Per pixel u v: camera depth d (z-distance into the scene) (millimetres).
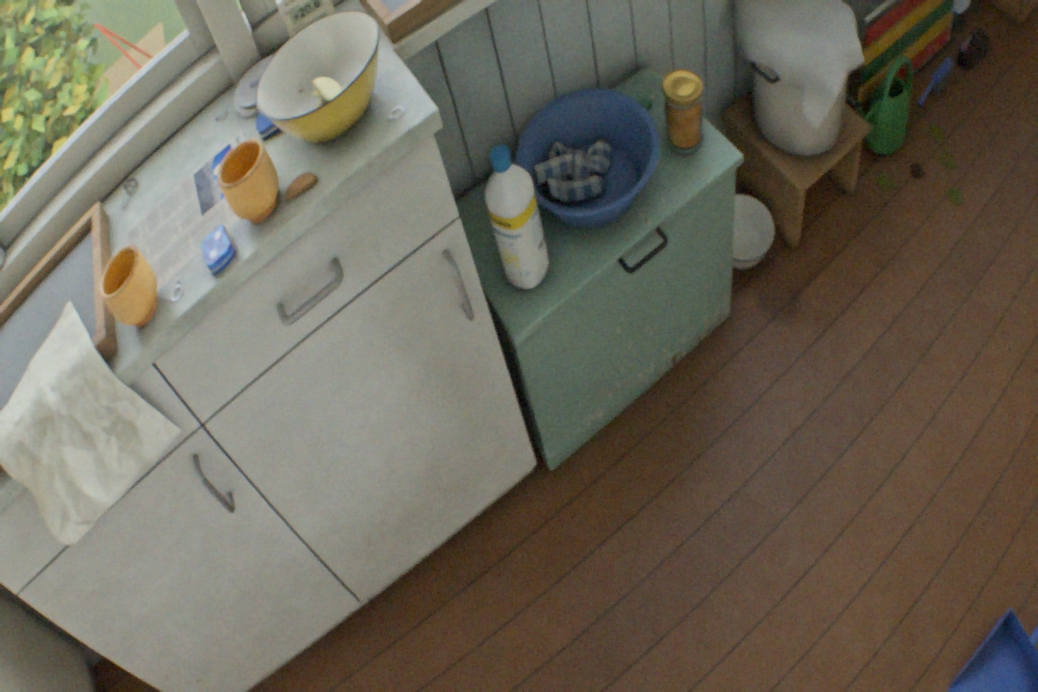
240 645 1389
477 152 1512
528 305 1338
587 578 1552
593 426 1692
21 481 838
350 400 1166
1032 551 1219
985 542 1282
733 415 1641
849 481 1474
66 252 1025
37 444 838
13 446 824
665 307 1575
